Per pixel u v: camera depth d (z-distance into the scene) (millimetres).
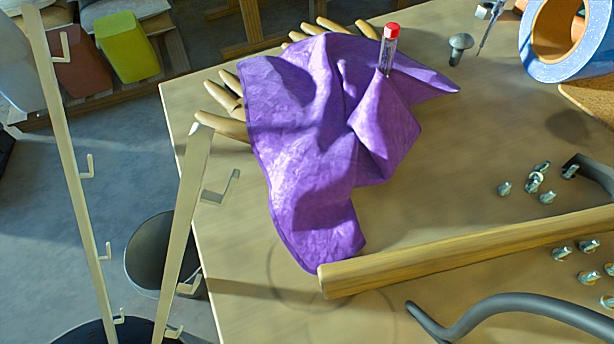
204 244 344
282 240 337
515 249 298
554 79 403
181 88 486
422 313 254
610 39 341
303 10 2209
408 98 376
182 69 1790
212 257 335
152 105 1798
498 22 516
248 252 335
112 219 1412
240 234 347
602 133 383
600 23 341
